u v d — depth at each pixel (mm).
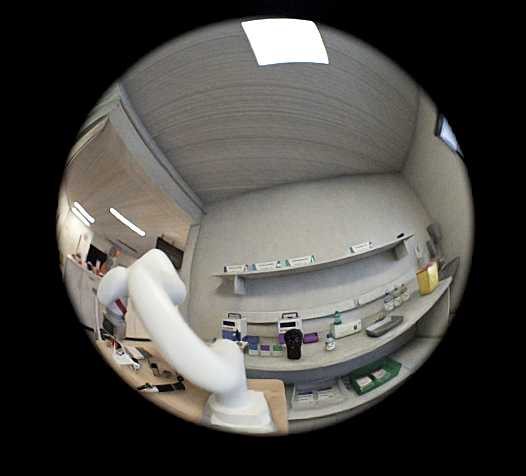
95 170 590
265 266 990
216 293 1128
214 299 1097
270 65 453
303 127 1005
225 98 711
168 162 1142
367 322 561
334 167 1414
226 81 561
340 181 1480
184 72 346
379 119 701
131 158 631
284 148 1224
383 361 270
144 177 862
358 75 342
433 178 535
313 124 965
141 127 614
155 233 2534
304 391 351
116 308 124
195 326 958
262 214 1496
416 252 708
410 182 1081
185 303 1089
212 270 1274
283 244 1242
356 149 1140
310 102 763
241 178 1546
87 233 1589
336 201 1339
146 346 252
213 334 894
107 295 100
